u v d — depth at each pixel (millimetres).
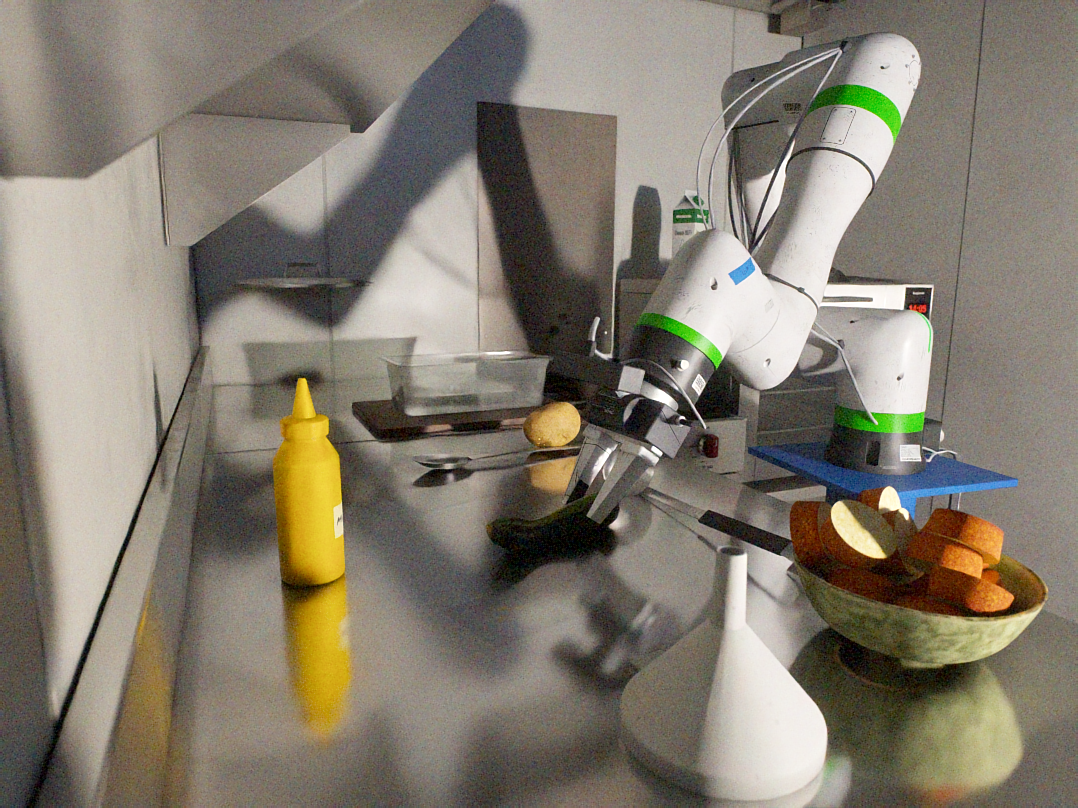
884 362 1076
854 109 899
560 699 468
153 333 737
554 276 2025
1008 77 1641
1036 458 1648
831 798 378
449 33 616
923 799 376
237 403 1499
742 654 407
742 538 706
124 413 514
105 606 380
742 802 375
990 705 459
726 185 2208
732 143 1080
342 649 528
